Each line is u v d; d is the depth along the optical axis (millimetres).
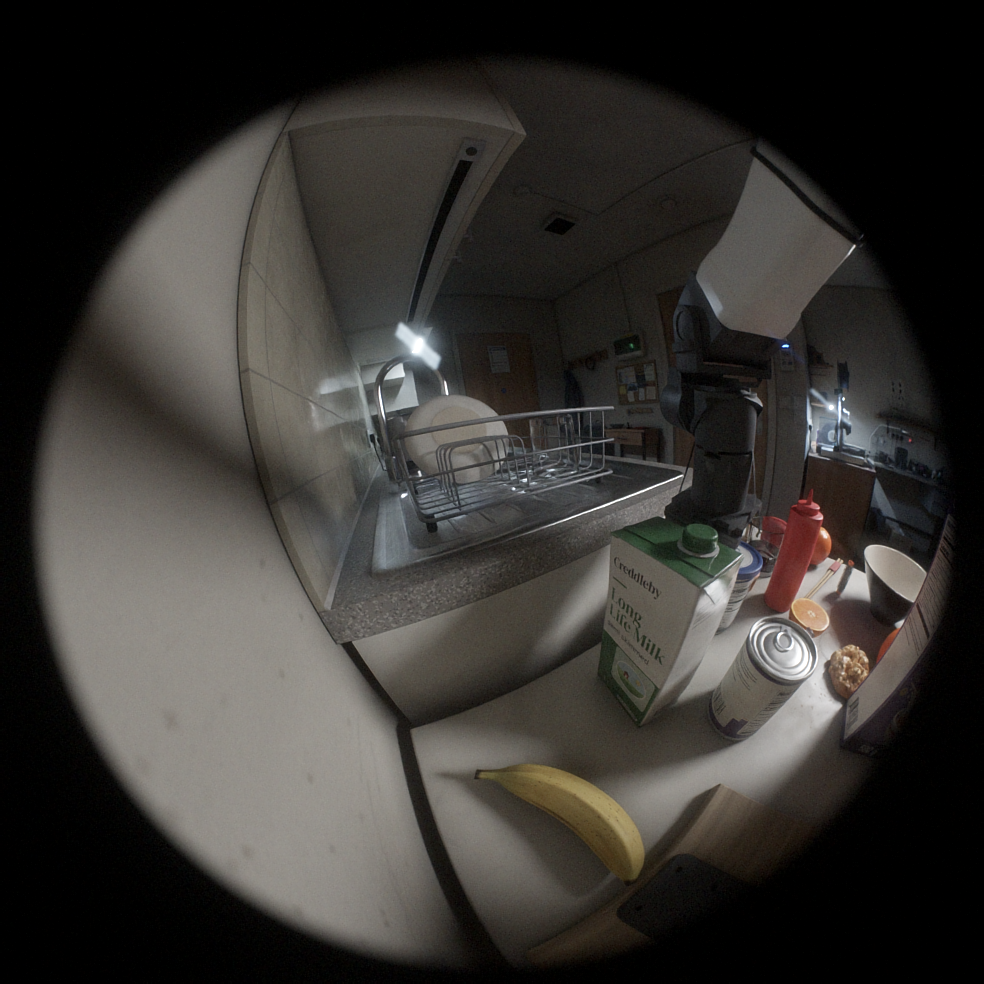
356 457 605
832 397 953
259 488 137
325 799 64
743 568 208
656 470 415
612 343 2016
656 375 1736
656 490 326
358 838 57
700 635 135
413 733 213
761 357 107
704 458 170
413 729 218
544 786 129
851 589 155
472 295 2133
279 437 165
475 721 226
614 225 995
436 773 169
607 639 223
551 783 129
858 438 775
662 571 142
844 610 141
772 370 861
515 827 112
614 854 61
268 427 146
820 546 231
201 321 59
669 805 93
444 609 225
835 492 667
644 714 168
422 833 113
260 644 92
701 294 101
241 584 94
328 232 221
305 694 111
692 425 178
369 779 115
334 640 192
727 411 135
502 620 256
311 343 280
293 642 126
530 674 305
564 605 288
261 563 121
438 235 315
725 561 124
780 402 893
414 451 404
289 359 193
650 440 1877
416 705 246
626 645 191
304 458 222
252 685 71
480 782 158
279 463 160
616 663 210
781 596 219
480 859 84
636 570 168
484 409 455
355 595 201
